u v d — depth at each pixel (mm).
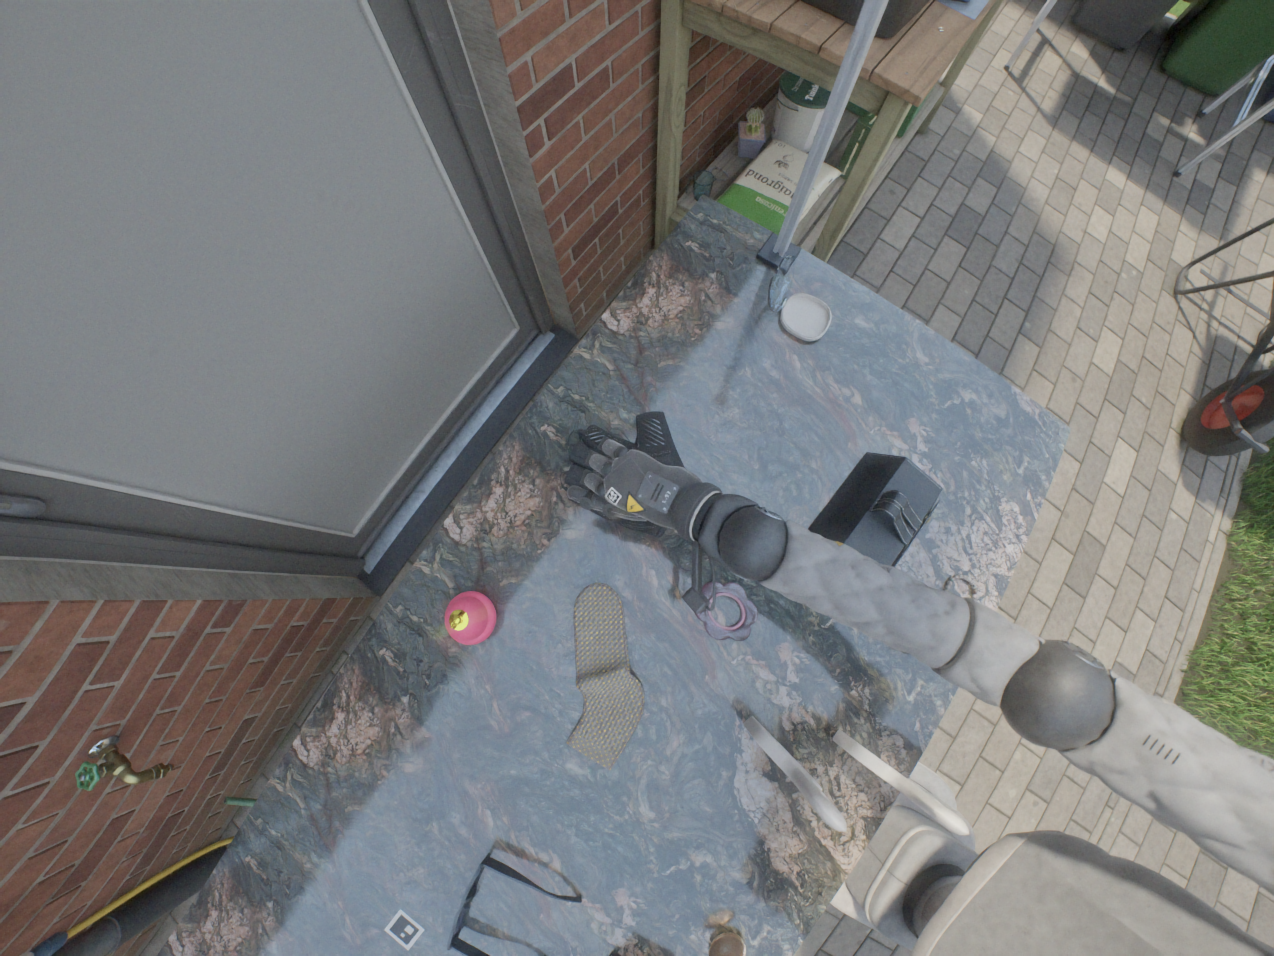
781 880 580
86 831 727
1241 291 1611
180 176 476
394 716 627
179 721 829
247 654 941
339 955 554
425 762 614
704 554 671
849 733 619
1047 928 359
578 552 672
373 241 809
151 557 704
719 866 585
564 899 557
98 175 408
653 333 740
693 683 635
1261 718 1232
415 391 1193
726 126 1454
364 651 645
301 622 1080
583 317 1477
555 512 684
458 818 599
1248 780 237
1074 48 1908
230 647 878
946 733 1289
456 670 640
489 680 637
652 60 926
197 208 516
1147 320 1568
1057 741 311
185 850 1085
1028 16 1957
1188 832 257
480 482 694
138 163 431
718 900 576
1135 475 1438
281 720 1232
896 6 634
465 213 949
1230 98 1846
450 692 634
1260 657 1272
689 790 607
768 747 526
